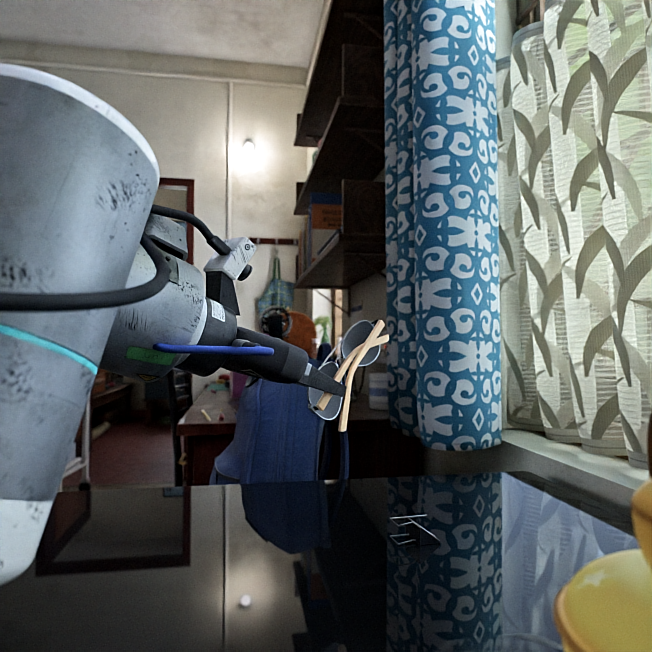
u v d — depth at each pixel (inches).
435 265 31.66
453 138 31.92
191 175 134.45
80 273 8.19
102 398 185.83
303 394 32.09
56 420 7.87
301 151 139.86
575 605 6.16
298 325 100.33
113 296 7.82
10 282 7.33
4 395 7.09
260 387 32.77
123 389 218.90
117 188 8.89
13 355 7.23
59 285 7.86
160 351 13.26
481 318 31.85
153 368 13.70
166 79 134.18
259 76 138.54
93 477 134.45
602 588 6.09
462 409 30.80
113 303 7.82
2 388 7.08
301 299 138.44
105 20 120.13
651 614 5.40
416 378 33.28
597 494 25.09
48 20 120.01
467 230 31.68
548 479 29.13
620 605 5.69
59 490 106.41
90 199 8.39
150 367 13.64
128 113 132.18
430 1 32.61
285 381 15.45
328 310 126.83
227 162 136.22
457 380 30.91
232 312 15.90
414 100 33.52
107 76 131.58
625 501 23.24
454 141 31.91
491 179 33.87
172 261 14.01
